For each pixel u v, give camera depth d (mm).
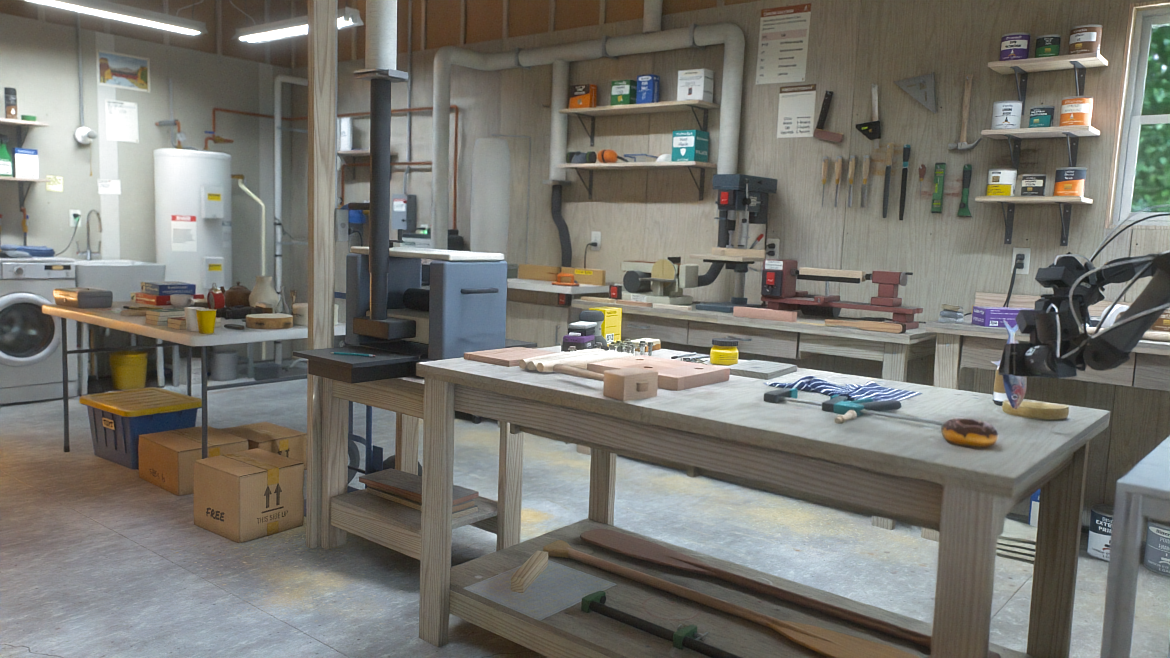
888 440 1808
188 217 6315
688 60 4973
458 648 2587
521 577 2543
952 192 4121
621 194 5323
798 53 4556
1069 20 3788
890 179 4298
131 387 6140
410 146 6516
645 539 3028
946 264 4157
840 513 3986
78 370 6072
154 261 6697
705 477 4479
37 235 6087
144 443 4074
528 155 5782
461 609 2571
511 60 5659
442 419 2518
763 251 4429
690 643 2227
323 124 3178
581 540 2994
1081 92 3771
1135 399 3717
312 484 3292
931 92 4127
